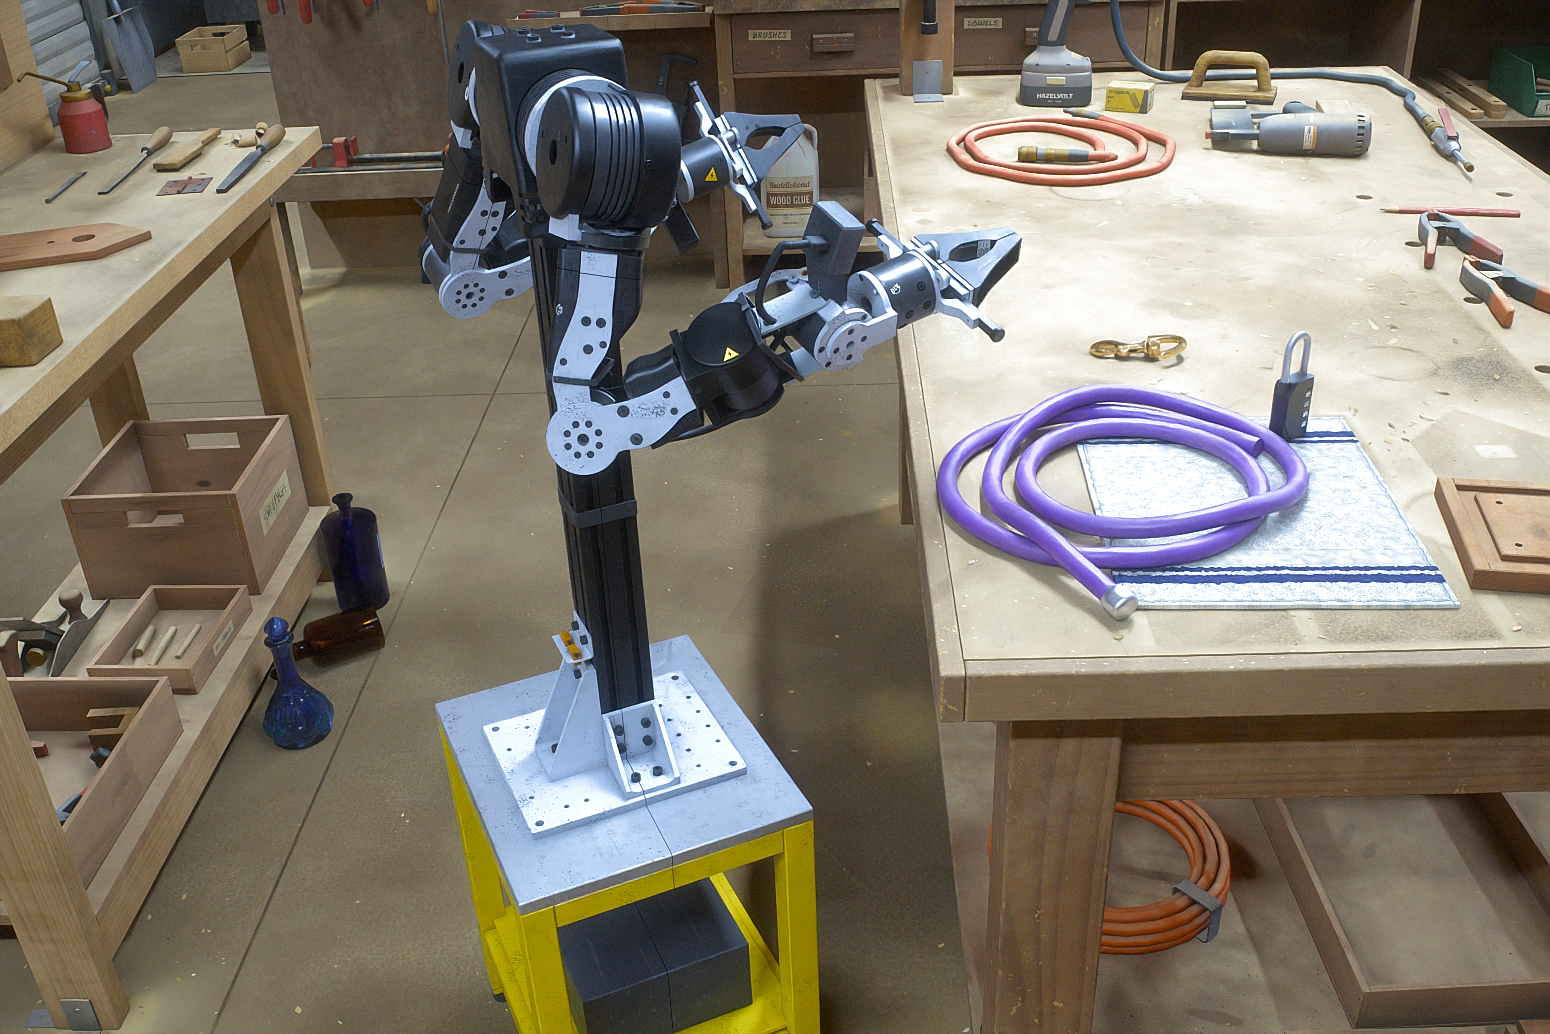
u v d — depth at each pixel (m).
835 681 2.522
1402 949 1.714
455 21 4.070
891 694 2.484
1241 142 2.231
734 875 2.120
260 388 2.664
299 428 2.703
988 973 1.369
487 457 3.311
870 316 1.183
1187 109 2.409
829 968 1.959
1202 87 2.468
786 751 2.362
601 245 1.140
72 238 2.005
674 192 1.138
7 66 2.382
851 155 4.254
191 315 4.167
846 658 2.580
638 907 1.723
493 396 3.615
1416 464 1.318
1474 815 1.908
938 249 1.234
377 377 3.727
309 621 2.748
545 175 1.154
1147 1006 1.666
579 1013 1.645
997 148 2.246
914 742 2.370
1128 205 1.985
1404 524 1.219
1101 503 1.270
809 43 3.589
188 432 2.678
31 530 3.098
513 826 1.523
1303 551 1.188
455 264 1.477
